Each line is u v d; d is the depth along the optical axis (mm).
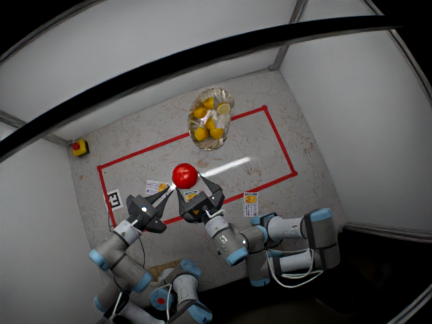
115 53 605
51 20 356
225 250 519
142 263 871
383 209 620
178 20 580
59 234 709
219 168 960
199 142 953
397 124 470
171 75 290
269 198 928
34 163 700
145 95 917
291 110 1016
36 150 734
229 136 991
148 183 949
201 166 963
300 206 917
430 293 223
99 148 989
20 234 504
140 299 832
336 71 651
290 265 532
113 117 977
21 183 592
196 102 976
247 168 959
